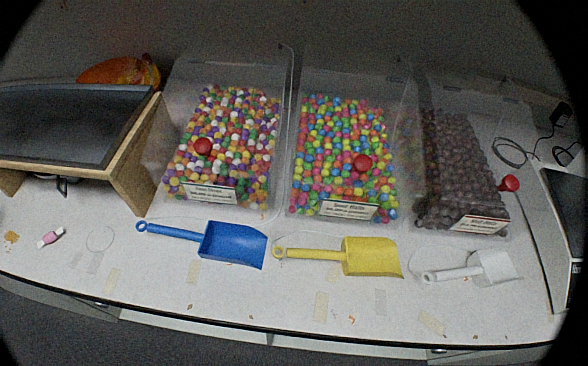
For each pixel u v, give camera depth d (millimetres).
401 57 477
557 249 395
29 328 1086
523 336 367
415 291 413
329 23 563
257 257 438
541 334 365
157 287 406
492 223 408
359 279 423
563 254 379
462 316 390
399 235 469
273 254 404
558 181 437
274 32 595
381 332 378
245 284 414
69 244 440
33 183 512
